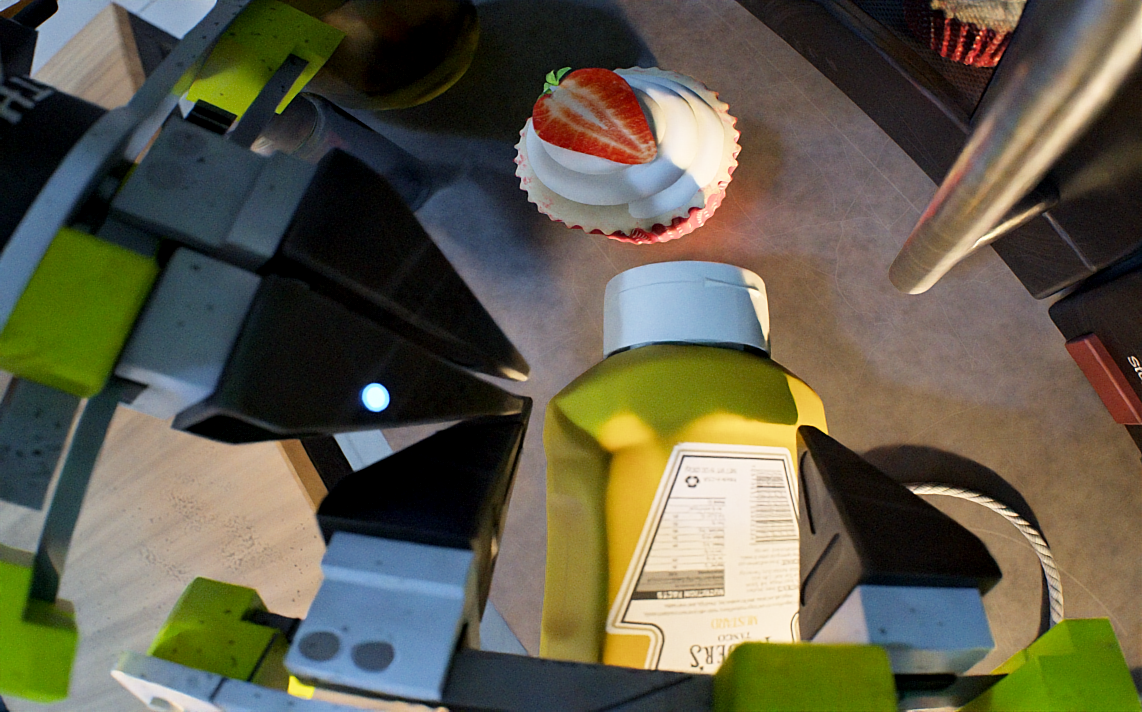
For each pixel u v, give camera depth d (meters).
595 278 0.241
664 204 0.193
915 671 0.096
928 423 0.204
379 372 0.112
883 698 0.078
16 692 0.063
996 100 0.066
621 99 0.169
